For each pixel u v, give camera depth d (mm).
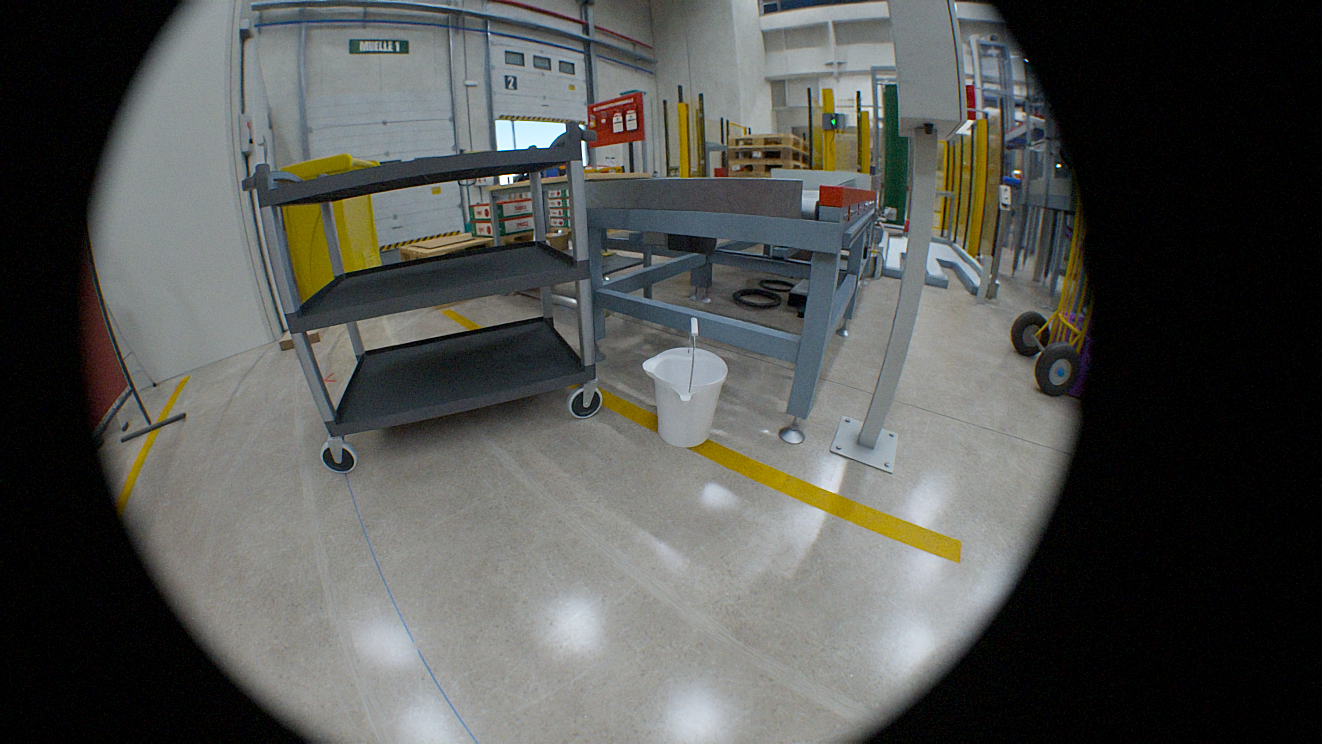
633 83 9721
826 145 2847
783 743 264
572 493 904
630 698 401
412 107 5762
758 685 381
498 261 1249
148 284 1317
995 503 517
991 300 1852
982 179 2493
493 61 6594
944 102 444
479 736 328
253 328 1960
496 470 998
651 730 340
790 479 848
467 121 6689
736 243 2472
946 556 468
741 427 1097
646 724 352
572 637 526
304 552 645
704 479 906
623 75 9369
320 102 4575
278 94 4061
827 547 621
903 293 725
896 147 4099
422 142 6103
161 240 1348
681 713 362
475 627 540
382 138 5550
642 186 1116
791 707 322
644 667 456
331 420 882
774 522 728
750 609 532
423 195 6402
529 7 6645
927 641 320
